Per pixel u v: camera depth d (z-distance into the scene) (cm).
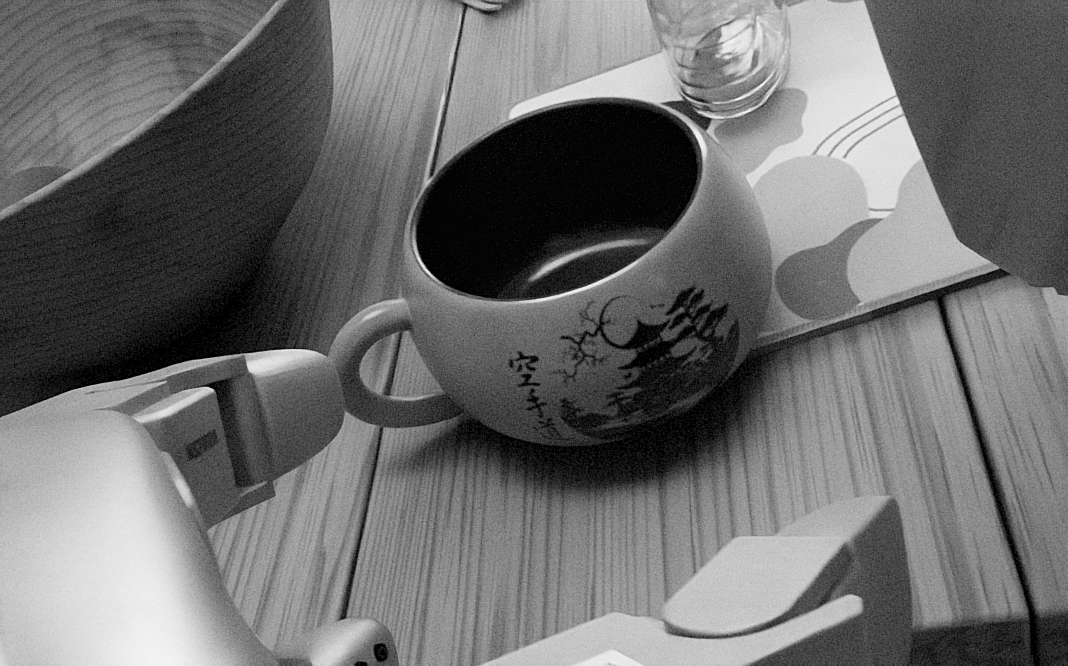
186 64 49.5
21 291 31.6
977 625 25.5
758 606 11.2
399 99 50.7
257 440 19.0
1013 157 14.9
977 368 30.4
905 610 14.3
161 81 49.9
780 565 12.3
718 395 32.5
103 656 8.0
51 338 34.0
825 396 31.3
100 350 36.3
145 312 35.4
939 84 16.5
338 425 21.4
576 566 29.8
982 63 14.6
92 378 42.7
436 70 51.6
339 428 21.5
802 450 30.2
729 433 31.4
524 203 36.6
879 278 33.3
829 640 10.5
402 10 57.2
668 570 28.8
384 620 30.5
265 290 43.3
